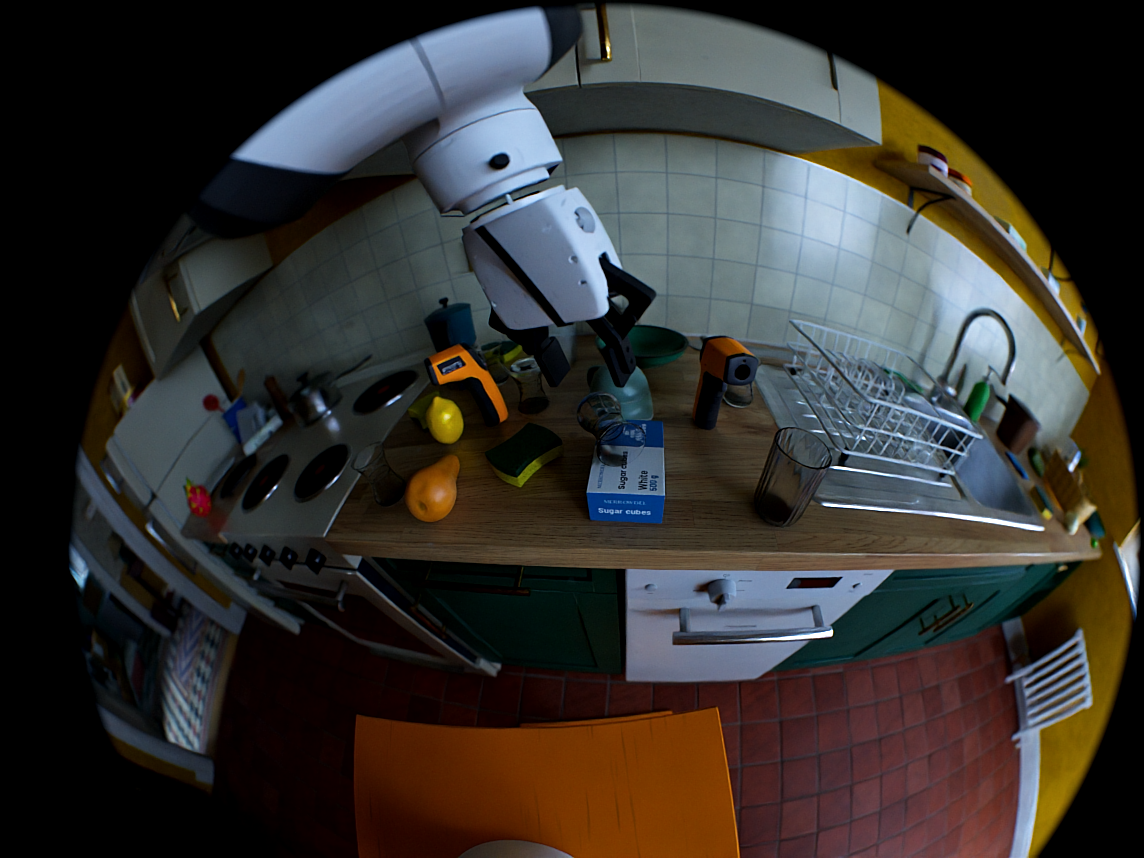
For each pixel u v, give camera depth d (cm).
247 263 28.2
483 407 46.8
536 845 17.9
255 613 108.8
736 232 46.2
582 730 23.8
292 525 42.0
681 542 35.7
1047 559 28.0
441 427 43.8
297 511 43.9
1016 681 71.1
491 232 14.6
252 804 62.0
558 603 57.9
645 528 37.0
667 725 23.7
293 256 38.7
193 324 22.8
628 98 15.5
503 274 17.9
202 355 45.4
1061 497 32.8
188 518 53.1
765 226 43.3
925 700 88.4
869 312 52.2
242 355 58.1
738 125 20.1
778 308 59.1
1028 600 74.1
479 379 42.6
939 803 57.7
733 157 31.1
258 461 60.0
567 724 103.5
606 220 47.7
